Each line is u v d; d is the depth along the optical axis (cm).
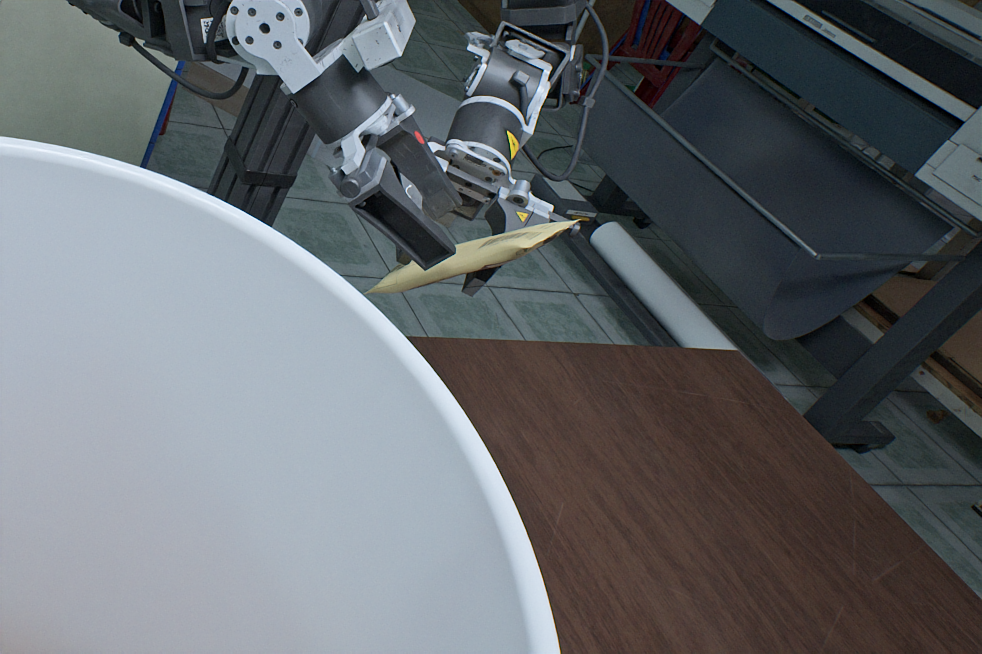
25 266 40.0
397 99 69.1
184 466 43.7
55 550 48.3
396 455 35.5
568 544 83.5
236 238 38.8
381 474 36.1
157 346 42.0
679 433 103.2
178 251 39.7
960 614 96.8
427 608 32.9
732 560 90.2
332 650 37.5
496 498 31.1
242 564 42.5
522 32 86.0
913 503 242.6
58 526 47.6
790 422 113.4
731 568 89.3
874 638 89.3
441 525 33.1
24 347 42.4
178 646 46.0
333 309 37.4
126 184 38.5
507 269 261.8
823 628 87.7
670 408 106.4
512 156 74.2
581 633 76.4
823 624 88.2
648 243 308.8
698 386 112.3
